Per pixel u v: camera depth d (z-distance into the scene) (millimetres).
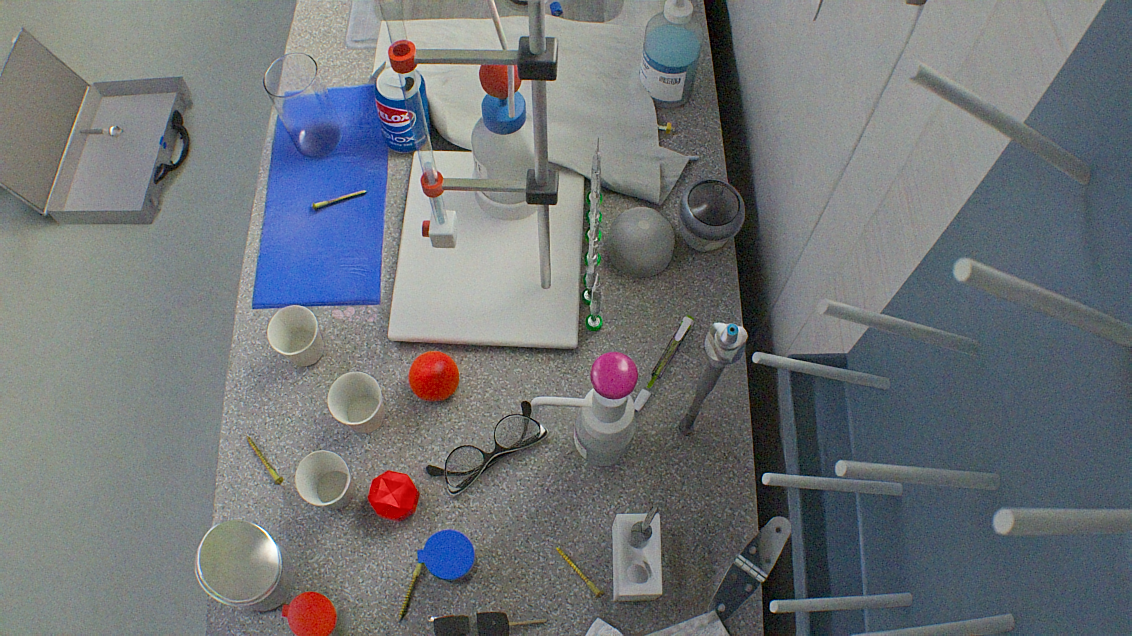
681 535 925
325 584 895
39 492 1808
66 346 1968
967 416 505
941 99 563
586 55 1190
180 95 2225
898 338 628
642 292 1044
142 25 2411
